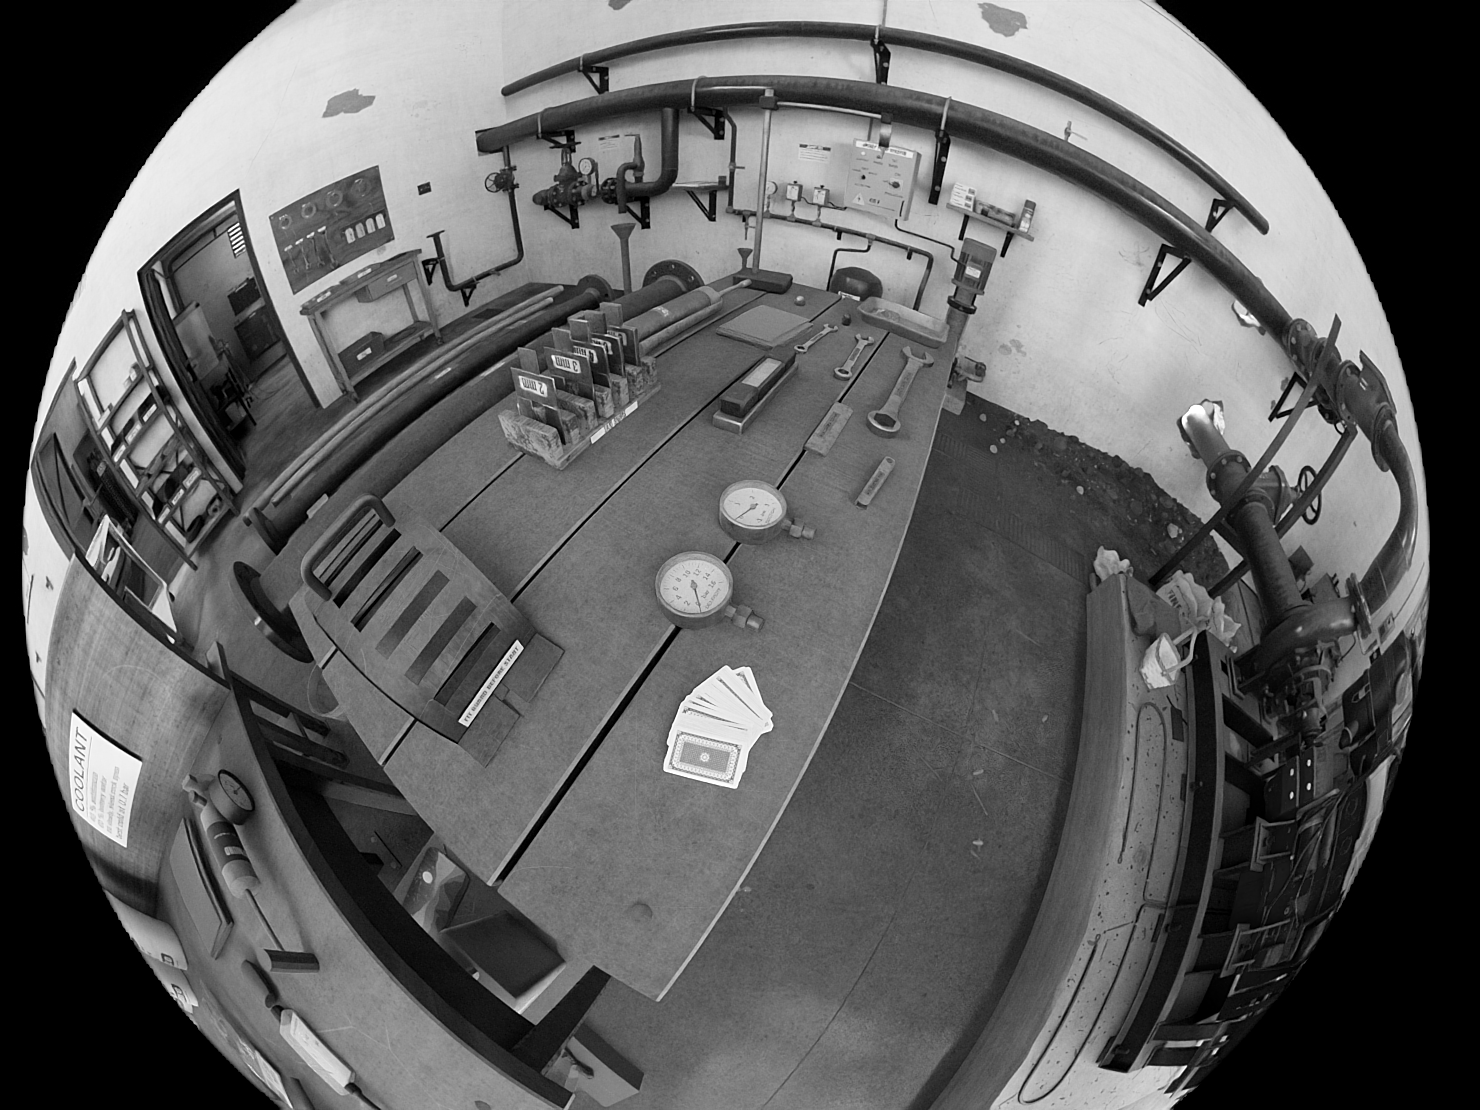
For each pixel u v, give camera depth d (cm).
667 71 141.1
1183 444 150.5
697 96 136.1
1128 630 106.1
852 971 70.0
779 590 37.6
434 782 25.4
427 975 21.7
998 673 121.8
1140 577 149.6
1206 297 86.2
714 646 34.3
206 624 104.4
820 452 48.3
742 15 94.5
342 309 190.0
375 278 177.6
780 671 33.2
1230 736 61.2
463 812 24.4
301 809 29.0
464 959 37.7
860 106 113.9
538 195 227.2
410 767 25.7
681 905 22.3
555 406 42.1
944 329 76.8
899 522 43.2
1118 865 60.3
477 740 27.7
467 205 229.9
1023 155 95.1
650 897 22.5
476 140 190.9
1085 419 192.6
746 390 48.7
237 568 33.3
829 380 60.0
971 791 99.1
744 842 25.3
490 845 23.3
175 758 13.9
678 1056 53.7
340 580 22.9
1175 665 79.1
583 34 117.8
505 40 117.8
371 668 21.7
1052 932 61.1
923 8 56.5
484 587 28.6
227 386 223.5
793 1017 62.2
